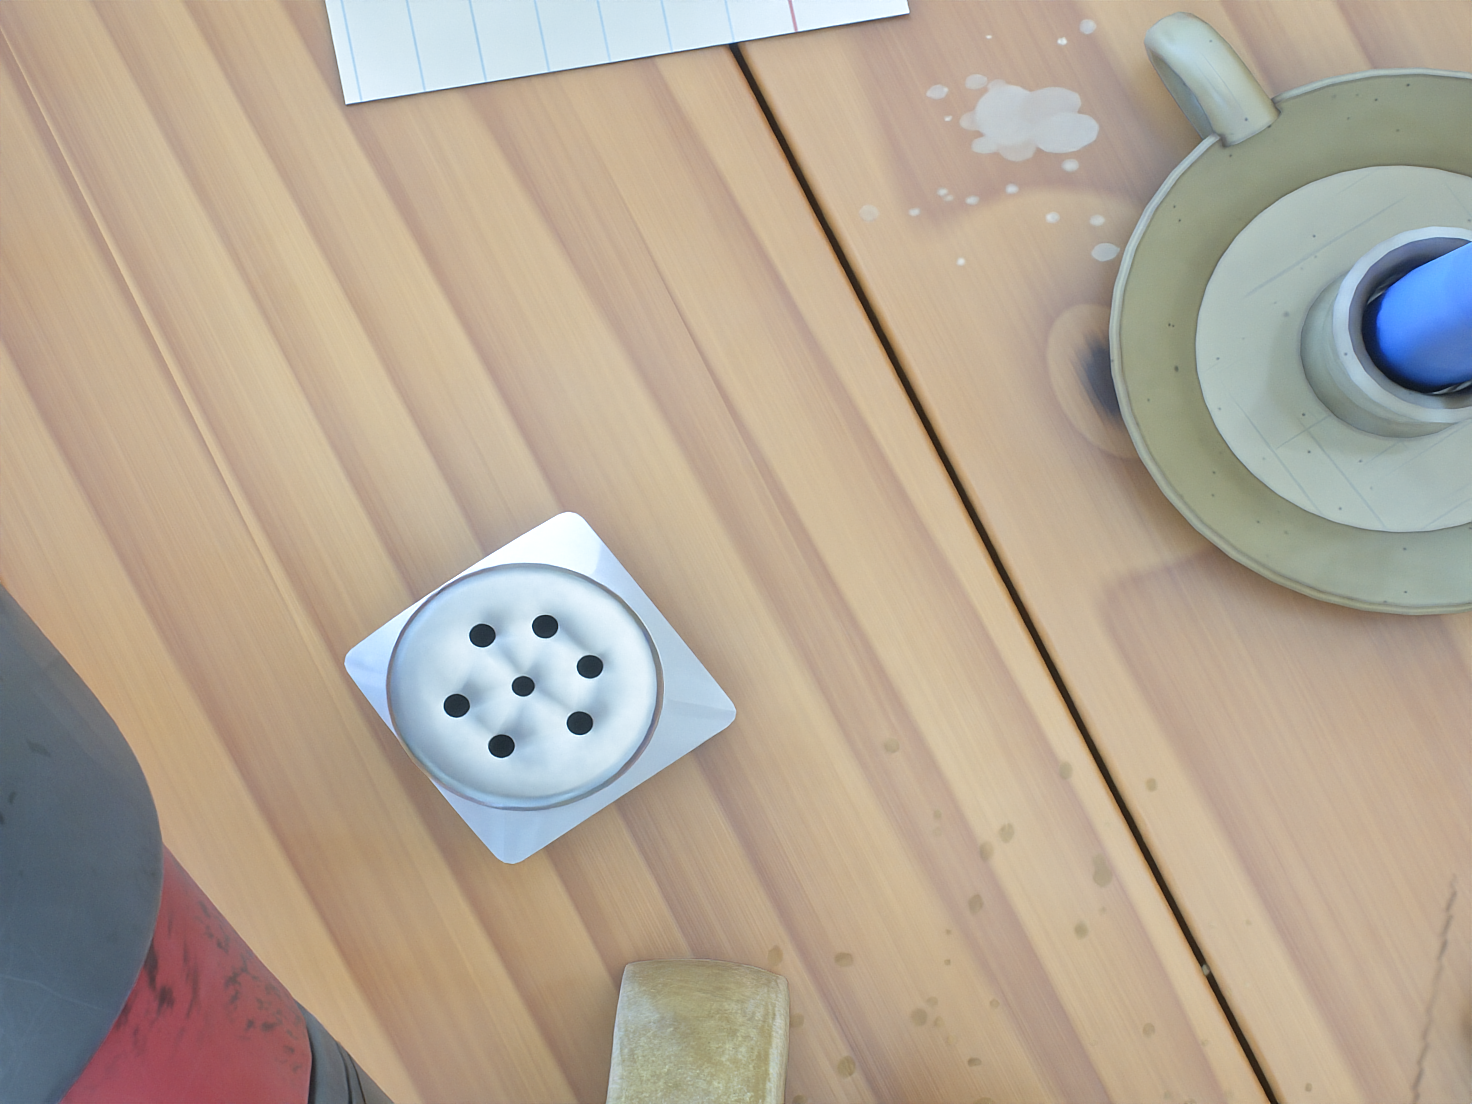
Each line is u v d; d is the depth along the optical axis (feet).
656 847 1.835
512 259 1.859
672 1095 1.665
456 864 1.833
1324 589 1.790
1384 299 1.735
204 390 1.851
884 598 1.848
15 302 1.853
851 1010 1.830
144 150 1.860
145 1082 0.834
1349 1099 1.831
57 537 1.843
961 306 1.861
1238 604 1.851
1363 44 1.876
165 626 1.841
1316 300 1.841
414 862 1.833
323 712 1.838
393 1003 1.827
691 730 1.632
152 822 0.868
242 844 1.832
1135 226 1.866
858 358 1.858
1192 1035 1.832
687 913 1.833
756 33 1.866
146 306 1.854
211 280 1.856
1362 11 1.877
